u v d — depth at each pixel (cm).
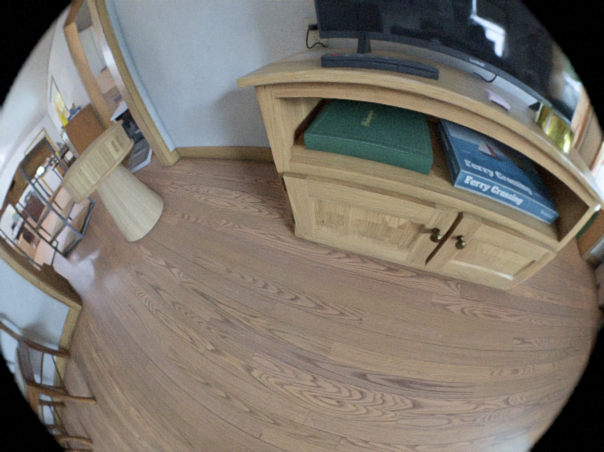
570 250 35.0
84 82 74.7
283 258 70.4
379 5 19.4
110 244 91.6
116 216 75.3
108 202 69.1
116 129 54.5
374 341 50.1
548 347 21.5
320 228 60.1
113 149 56.0
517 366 27.0
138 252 83.1
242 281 67.5
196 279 70.2
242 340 55.7
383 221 46.7
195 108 87.3
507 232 28.7
